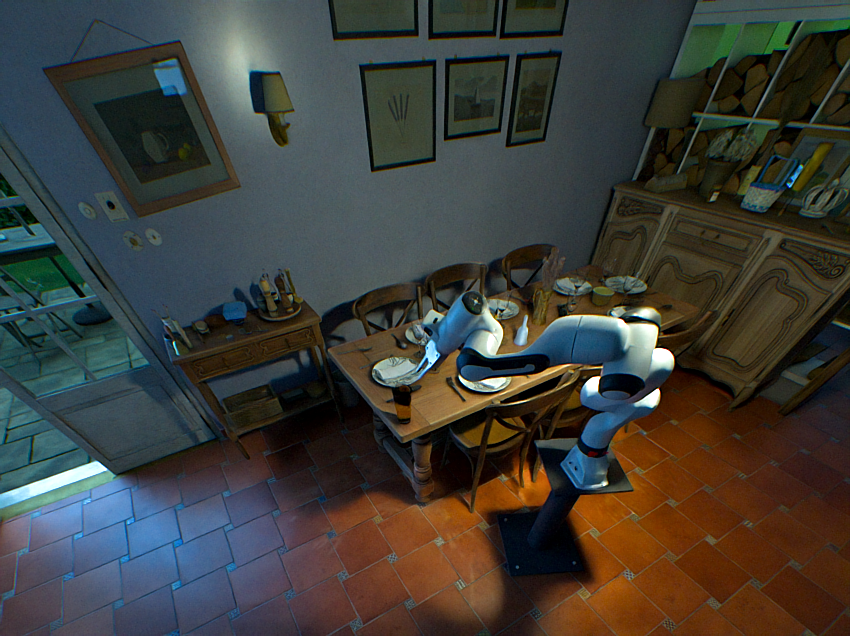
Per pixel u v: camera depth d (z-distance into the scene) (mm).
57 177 1383
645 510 2100
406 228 2199
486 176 2227
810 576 1825
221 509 2185
